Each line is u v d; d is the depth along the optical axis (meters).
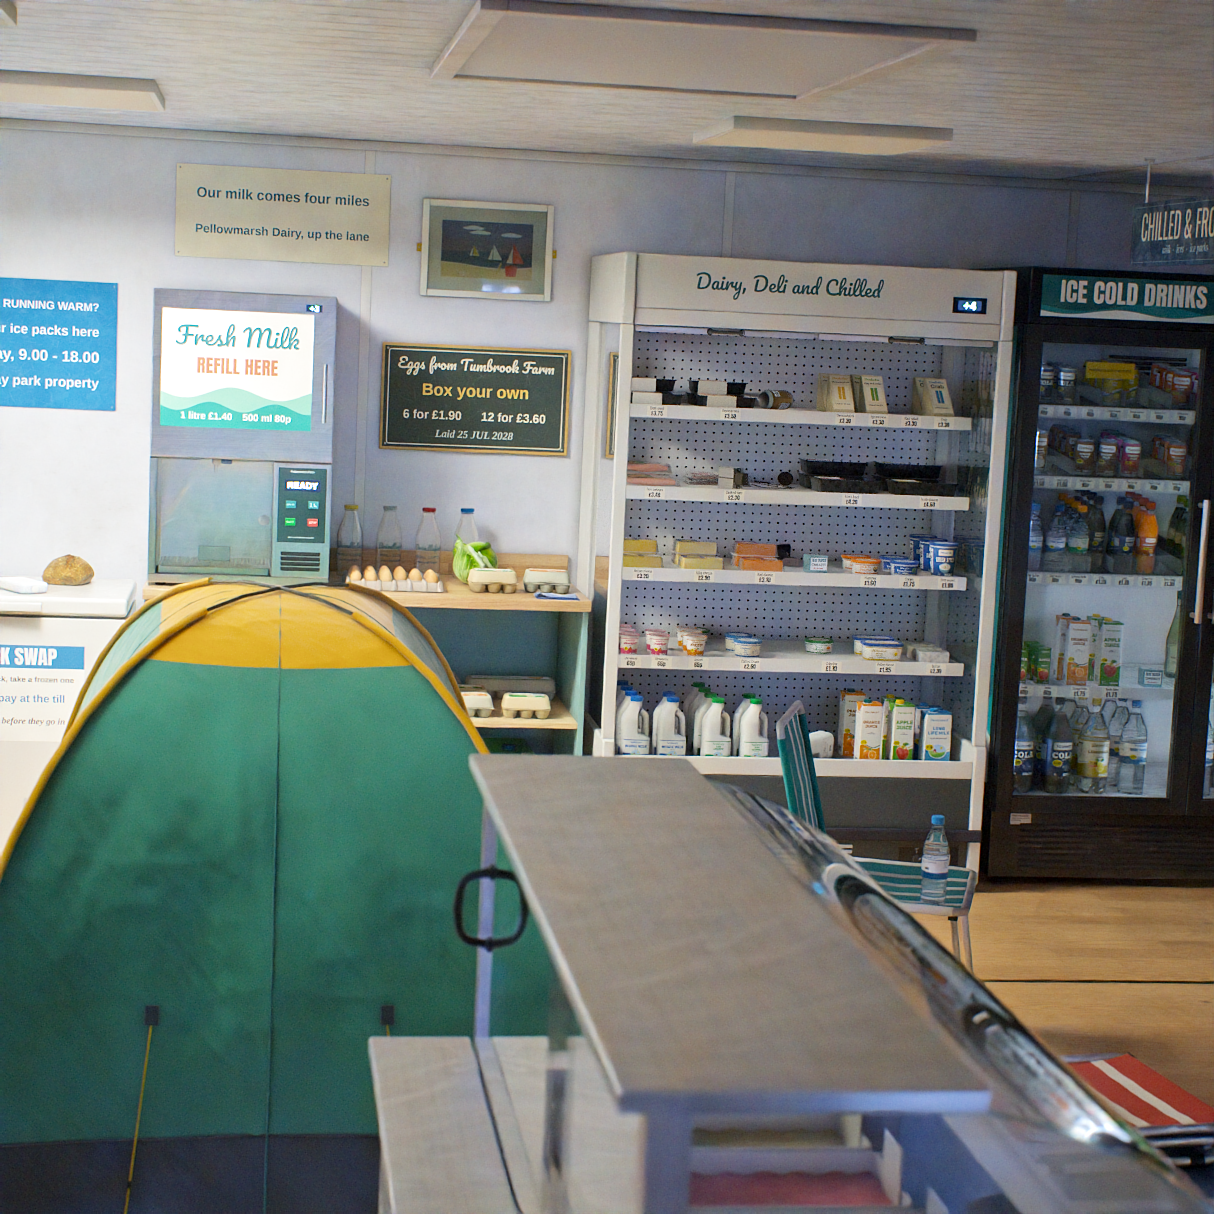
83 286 7.685
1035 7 3.900
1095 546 7.724
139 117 7.262
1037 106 5.569
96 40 5.106
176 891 4.111
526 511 7.992
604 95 5.788
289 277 7.780
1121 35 4.210
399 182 7.793
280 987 4.083
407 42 4.840
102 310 7.703
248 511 7.595
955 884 5.969
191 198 7.699
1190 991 6.554
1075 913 7.374
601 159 7.867
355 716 4.340
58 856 4.066
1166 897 7.646
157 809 4.159
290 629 4.535
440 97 6.059
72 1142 3.961
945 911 5.670
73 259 7.674
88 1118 3.978
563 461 7.989
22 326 7.673
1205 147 6.524
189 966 4.078
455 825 4.206
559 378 7.934
